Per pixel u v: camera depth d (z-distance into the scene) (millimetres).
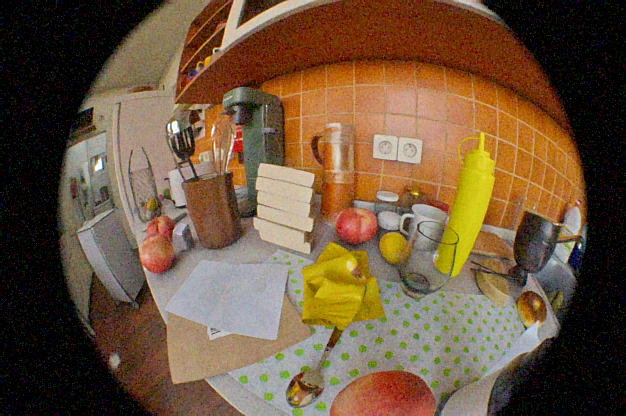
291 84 471
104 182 1209
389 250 267
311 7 123
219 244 317
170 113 708
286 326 168
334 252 290
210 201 276
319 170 569
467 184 176
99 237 352
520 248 147
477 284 196
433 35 137
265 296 210
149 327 531
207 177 350
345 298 186
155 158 721
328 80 419
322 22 176
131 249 751
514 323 83
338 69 388
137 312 573
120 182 475
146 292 809
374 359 126
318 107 475
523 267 134
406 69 305
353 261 212
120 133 368
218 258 292
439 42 151
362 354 134
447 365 91
